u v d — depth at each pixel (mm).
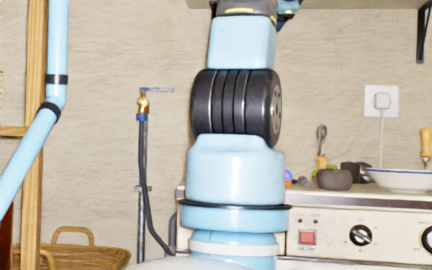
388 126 2588
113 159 2720
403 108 2583
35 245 2035
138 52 2717
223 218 1577
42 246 2659
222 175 1589
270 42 1667
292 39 2640
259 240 1598
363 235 1953
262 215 1577
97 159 2729
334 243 1990
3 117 2784
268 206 1588
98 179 2726
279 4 2314
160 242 2614
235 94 1604
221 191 1588
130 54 2721
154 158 2699
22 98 2775
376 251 1974
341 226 1988
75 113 2745
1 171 2779
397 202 1963
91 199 2728
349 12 2616
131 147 2712
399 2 2471
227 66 1650
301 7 2601
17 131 1856
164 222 2688
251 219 1572
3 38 2791
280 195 1613
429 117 2570
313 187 2153
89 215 2728
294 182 2259
